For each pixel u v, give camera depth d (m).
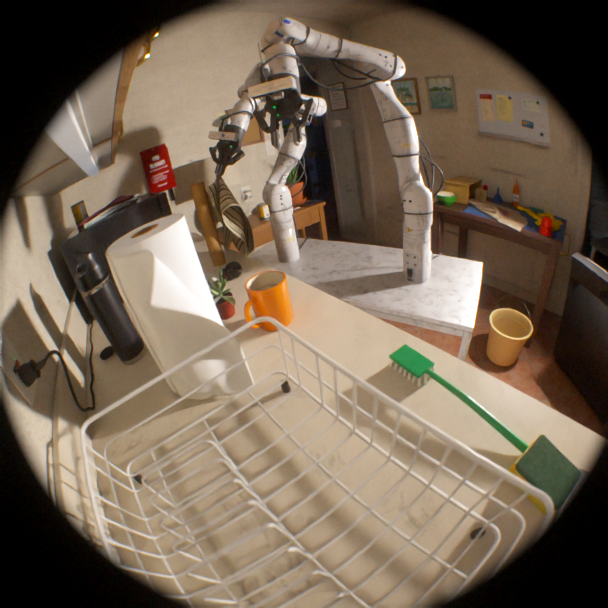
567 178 1.153
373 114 2.133
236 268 0.770
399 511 0.256
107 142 0.474
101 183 1.195
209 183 1.413
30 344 0.325
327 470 0.320
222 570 0.210
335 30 1.593
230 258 0.937
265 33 0.418
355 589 0.171
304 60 2.239
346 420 0.379
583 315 0.907
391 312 0.828
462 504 0.240
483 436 0.307
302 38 0.431
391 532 0.236
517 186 1.453
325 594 0.182
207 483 0.316
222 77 1.351
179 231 0.333
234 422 0.401
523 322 1.377
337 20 1.492
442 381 0.367
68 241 0.594
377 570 0.186
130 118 1.131
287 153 0.996
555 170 1.202
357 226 3.090
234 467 0.308
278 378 0.466
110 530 0.229
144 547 0.223
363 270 1.042
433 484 0.274
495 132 1.417
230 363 0.439
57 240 0.730
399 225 2.628
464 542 0.199
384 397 0.256
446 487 0.265
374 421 0.287
